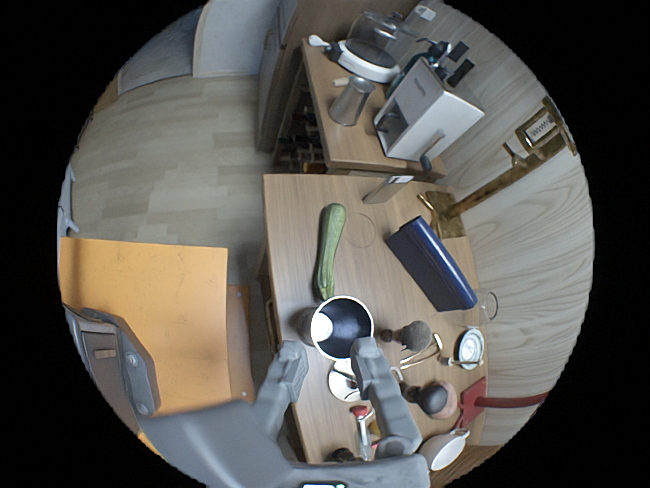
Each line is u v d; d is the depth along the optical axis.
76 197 0.887
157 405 0.251
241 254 1.223
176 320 0.337
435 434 0.380
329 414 0.343
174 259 0.365
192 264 0.374
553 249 0.326
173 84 1.385
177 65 1.457
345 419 0.347
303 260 0.413
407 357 0.418
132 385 0.232
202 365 0.329
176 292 0.351
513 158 0.287
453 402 0.356
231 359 1.036
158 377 0.291
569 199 0.265
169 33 1.587
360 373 0.140
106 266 0.308
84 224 0.901
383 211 0.497
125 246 0.335
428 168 0.499
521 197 0.404
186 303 0.352
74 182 0.882
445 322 0.469
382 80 0.646
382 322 0.424
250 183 1.353
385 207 0.502
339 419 0.344
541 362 0.310
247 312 1.135
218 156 1.337
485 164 0.491
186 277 0.364
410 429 0.092
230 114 1.454
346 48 0.595
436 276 0.414
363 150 0.534
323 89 0.568
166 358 0.309
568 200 0.269
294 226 0.426
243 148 1.406
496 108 0.409
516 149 0.390
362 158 0.525
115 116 1.132
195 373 0.320
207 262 0.384
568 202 0.270
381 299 0.437
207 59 1.327
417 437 0.086
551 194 0.318
